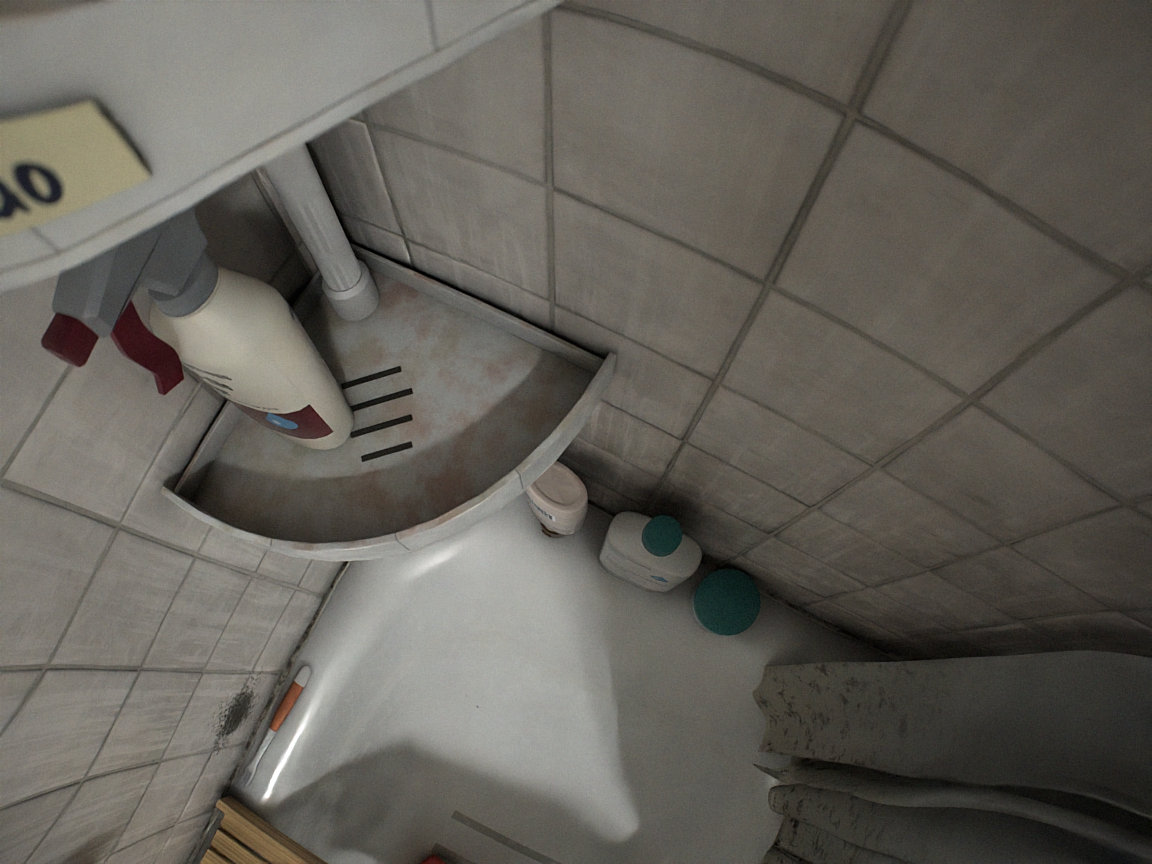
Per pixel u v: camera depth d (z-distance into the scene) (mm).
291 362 302
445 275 427
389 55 98
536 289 385
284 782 689
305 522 401
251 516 402
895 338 256
